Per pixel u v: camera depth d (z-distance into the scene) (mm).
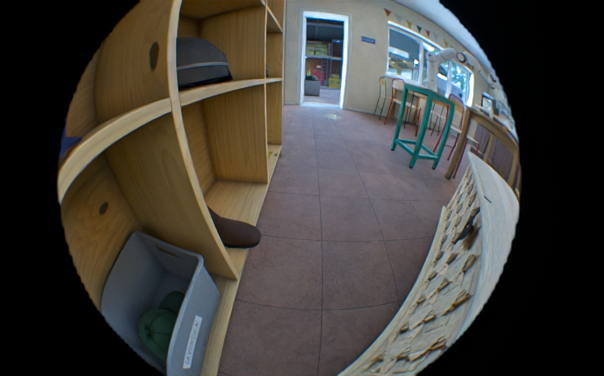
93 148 60
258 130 686
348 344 313
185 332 174
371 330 341
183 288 370
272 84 994
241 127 683
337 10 1944
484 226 137
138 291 251
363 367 173
